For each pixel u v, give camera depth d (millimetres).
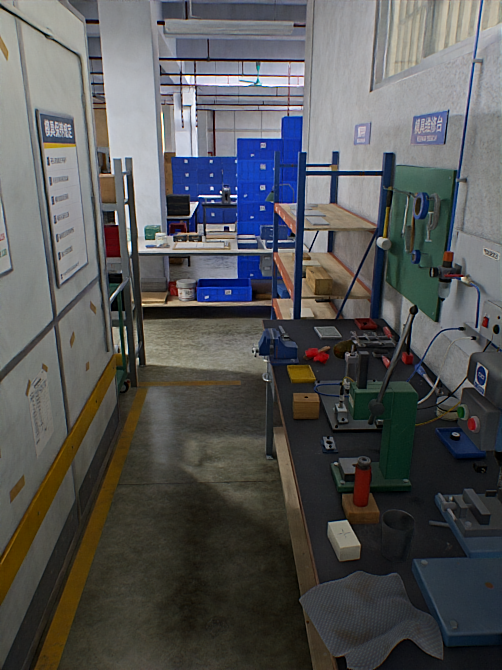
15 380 1803
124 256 3782
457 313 2031
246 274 7527
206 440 3376
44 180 2112
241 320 5750
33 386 1966
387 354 2427
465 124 1912
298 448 1704
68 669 1894
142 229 6336
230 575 2310
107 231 3958
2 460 1694
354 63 3667
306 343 2628
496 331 1609
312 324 2915
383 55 3198
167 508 2737
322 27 4853
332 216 3461
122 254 3777
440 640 1032
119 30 5642
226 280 6096
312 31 5345
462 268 1984
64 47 2400
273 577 2300
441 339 2220
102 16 5593
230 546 2478
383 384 1383
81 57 2609
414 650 1021
